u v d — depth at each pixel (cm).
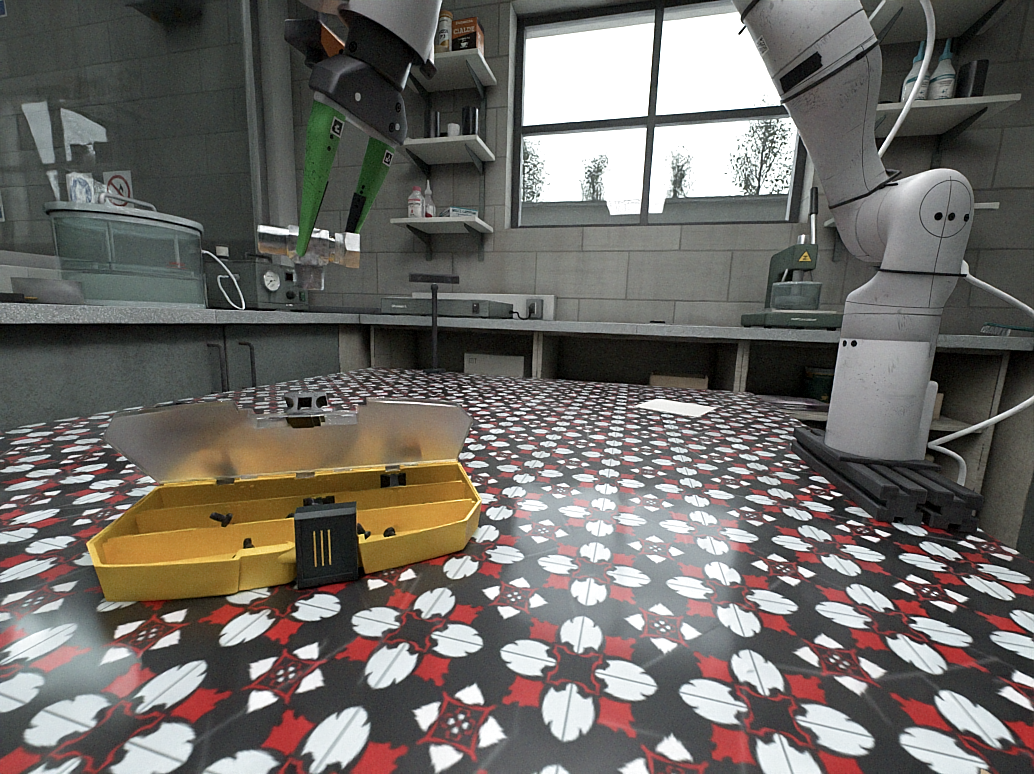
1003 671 25.4
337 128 35.0
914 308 48.2
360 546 31.8
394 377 136.1
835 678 24.5
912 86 131.6
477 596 30.6
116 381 93.3
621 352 184.7
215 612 28.1
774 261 154.3
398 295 208.7
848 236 53.9
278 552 30.2
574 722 21.2
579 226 192.9
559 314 190.4
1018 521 122.1
